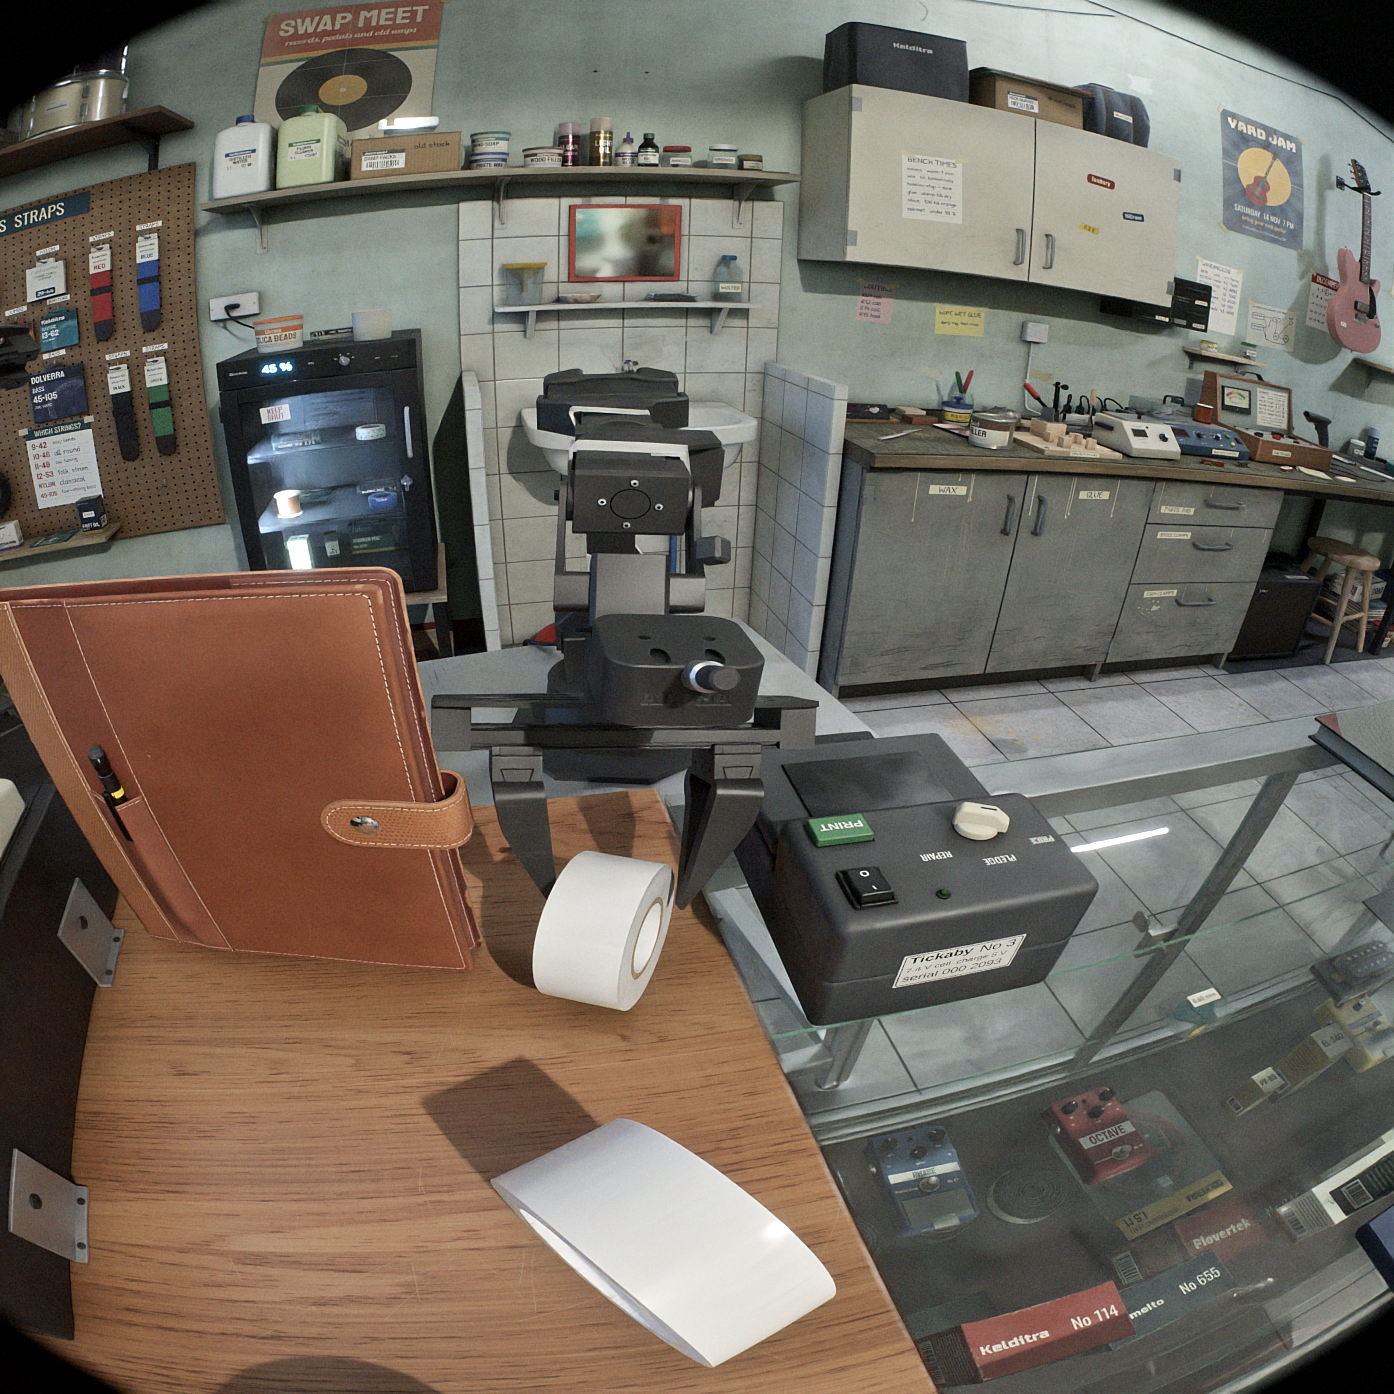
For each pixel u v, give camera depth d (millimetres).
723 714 278
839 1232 279
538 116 1541
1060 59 1545
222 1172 284
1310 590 2424
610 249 1826
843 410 1806
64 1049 308
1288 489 2051
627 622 293
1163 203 1665
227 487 2021
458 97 1456
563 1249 252
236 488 1662
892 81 1418
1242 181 1874
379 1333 222
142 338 1666
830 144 1575
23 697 299
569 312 1932
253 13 1097
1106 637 2284
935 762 465
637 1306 234
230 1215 264
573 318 1945
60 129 1023
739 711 279
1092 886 348
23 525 1880
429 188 1624
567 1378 212
